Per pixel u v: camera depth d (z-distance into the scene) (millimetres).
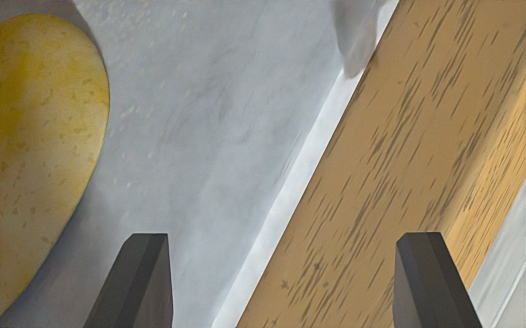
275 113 228
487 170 208
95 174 252
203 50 248
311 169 227
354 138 227
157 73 253
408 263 162
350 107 230
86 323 140
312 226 224
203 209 229
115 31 268
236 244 221
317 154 227
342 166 226
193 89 245
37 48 272
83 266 243
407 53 227
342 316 212
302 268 222
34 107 262
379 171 220
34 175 252
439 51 223
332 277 217
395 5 232
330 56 225
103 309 142
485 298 346
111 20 271
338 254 218
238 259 219
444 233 207
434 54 223
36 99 263
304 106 224
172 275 227
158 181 240
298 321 217
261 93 232
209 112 239
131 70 259
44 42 273
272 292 224
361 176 222
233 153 230
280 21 237
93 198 250
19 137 259
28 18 282
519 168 223
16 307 251
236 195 226
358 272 214
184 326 220
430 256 162
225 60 242
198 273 223
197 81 245
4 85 269
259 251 221
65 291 244
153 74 254
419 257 162
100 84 261
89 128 254
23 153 256
